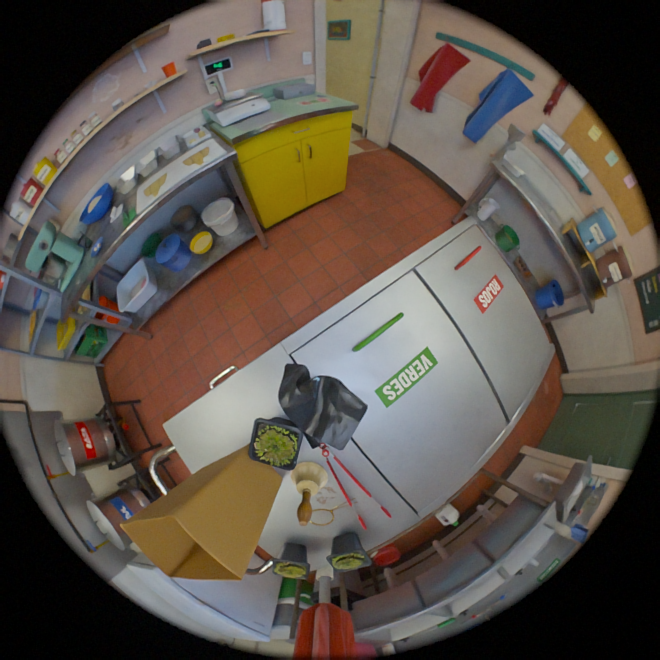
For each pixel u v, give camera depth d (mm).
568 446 670
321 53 530
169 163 649
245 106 618
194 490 170
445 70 523
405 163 1787
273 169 963
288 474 353
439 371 405
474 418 375
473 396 388
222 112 592
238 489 219
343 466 342
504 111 510
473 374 401
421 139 1418
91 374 1043
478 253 479
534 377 391
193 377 1255
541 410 1141
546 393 1179
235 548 117
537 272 1214
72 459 307
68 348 753
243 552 118
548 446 904
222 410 384
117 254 1035
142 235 1124
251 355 1299
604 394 539
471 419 375
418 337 423
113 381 1208
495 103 486
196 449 358
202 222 1309
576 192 447
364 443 371
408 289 448
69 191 341
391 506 328
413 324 429
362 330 426
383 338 422
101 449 571
